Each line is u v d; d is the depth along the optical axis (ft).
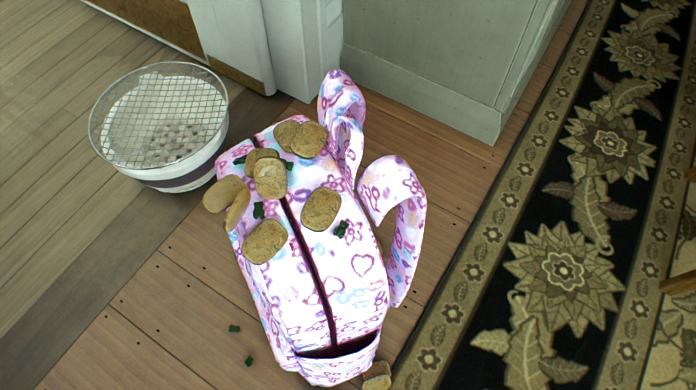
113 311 2.873
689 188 3.404
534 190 3.375
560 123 3.736
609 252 3.105
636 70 4.118
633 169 3.494
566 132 3.685
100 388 2.615
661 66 4.161
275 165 1.665
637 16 4.574
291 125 1.886
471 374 2.672
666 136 3.686
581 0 4.732
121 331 2.805
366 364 2.418
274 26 3.289
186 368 2.696
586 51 4.239
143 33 4.342
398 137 3.666
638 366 2.684
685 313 2.864
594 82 4.012
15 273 3.000
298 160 1.816
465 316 2.863
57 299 2.904
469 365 2.701
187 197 3.344
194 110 3.396
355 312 1.818
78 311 2.866
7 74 4.050
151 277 3.005
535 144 3.611
